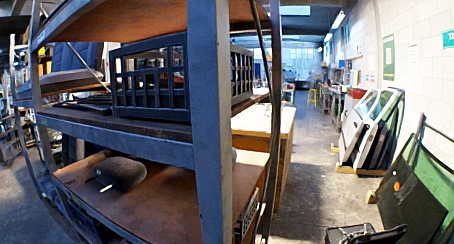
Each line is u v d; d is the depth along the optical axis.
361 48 3.468
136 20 0.765
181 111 0.361
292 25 8.345
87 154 1.544
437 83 0.979
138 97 0.411
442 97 0.913
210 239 0.364
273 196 1.112
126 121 0.413
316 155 2.976
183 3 0.630
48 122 0.636
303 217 1.645
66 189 0.729
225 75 0.294
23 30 4.065
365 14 2.845
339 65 5.422
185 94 0.350
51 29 0.484
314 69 13.090
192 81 0.290
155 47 0.351
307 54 13.134
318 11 5.667
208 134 0.301
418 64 1.295
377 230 1.231
